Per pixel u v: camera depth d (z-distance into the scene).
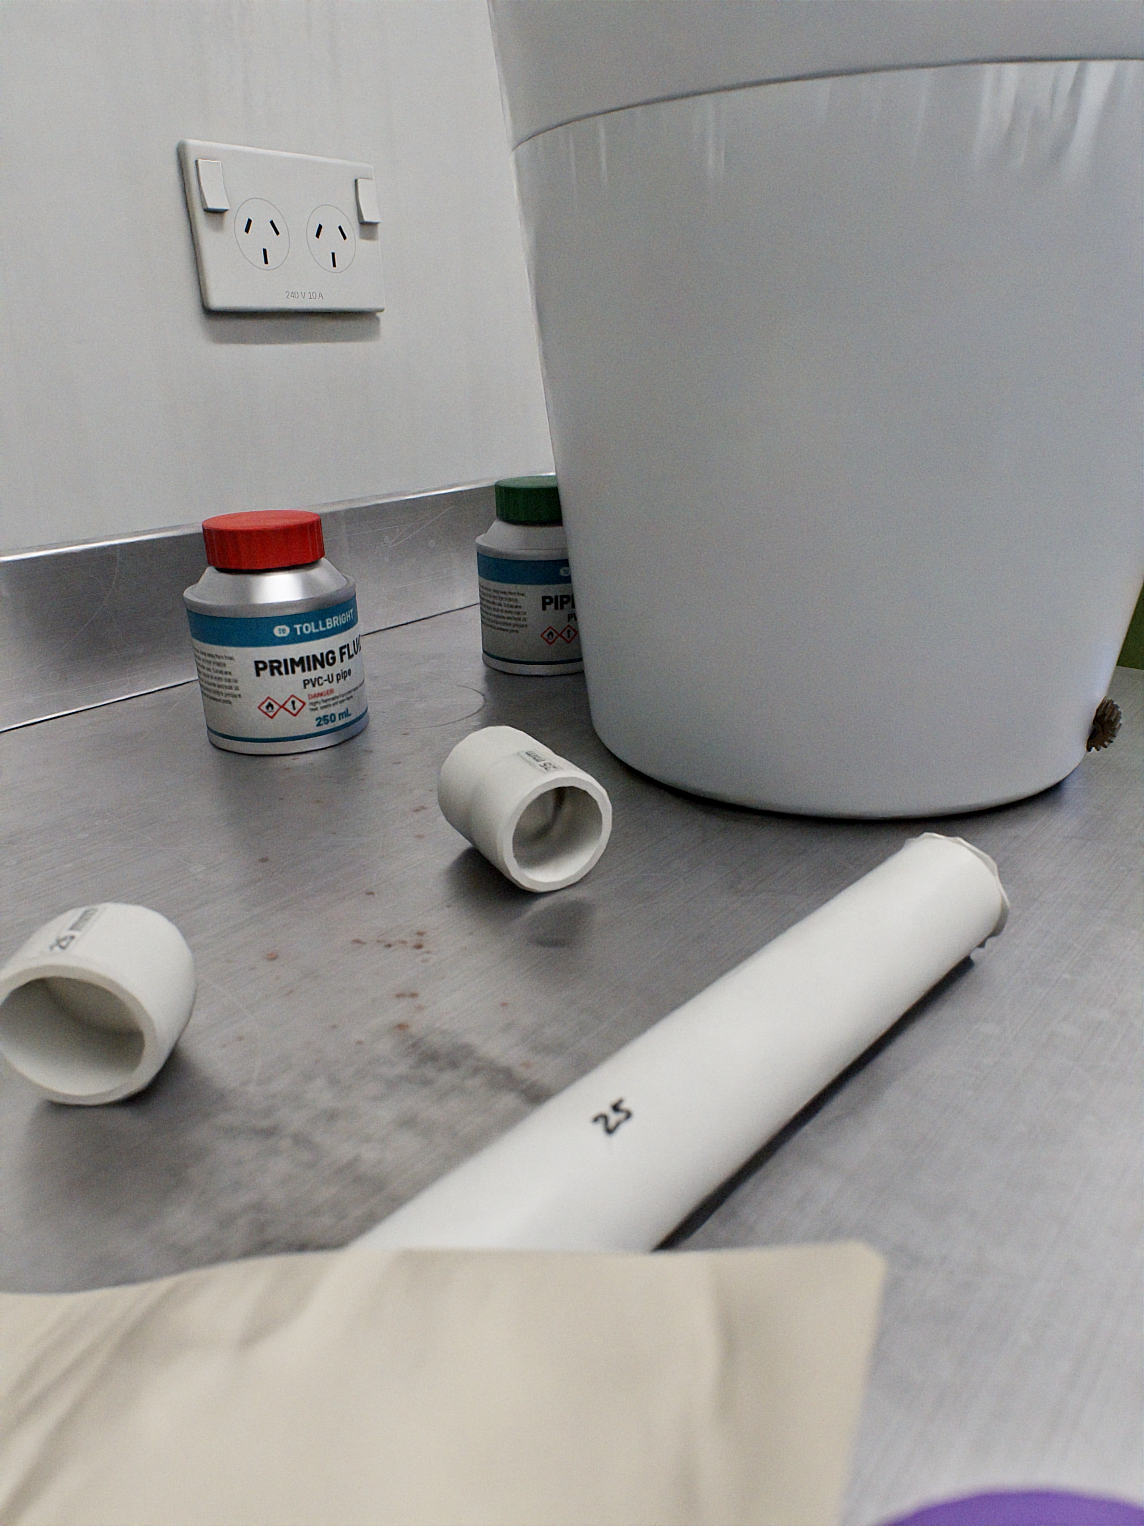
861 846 0.369
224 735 0.464
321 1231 0.215
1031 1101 0.247
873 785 0.373
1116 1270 0.203
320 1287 0.158
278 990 0.295
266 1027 0.279
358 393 0.628
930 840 0.302
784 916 0.326
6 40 0.456
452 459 0.695
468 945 0.314
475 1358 0.137
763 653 0.360
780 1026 0.226
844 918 0.261
